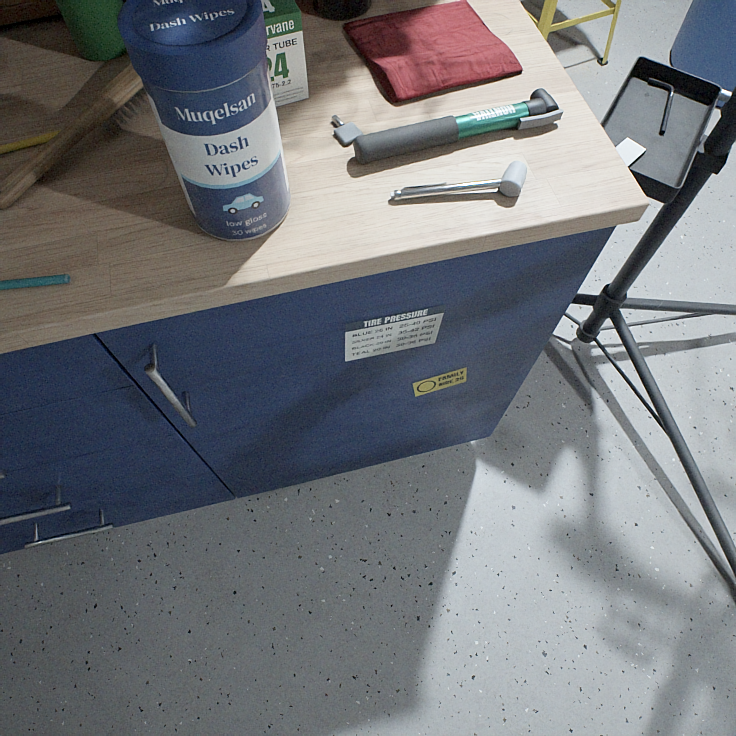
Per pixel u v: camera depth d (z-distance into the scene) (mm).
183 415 697
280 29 565
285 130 627
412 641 1205
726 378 1492
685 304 1405
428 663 1186
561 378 1488
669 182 917
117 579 1255
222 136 440
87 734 1117
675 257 1671
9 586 1243
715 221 1737
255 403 823
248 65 403
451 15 719
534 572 1270
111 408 726
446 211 575
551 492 1353
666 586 1256
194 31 384
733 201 1776
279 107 644
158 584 1251
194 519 1317
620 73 2052
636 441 1411
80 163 604
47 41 702
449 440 1249
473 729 1131
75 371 628
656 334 1551
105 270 540
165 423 807
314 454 1098
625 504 1340
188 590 1247
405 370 854
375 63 661
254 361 712
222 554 1283
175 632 1208
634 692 1160
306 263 545
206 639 1202
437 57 656
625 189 592
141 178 594
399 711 1145
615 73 2051
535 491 1353
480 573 1269
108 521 1153
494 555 1287
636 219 605
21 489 889
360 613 1230
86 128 588
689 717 1138
